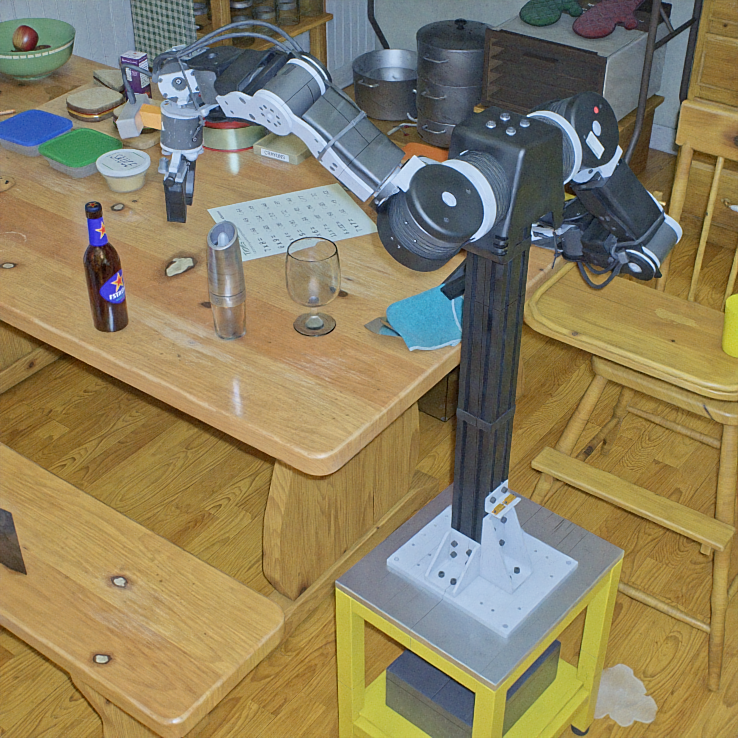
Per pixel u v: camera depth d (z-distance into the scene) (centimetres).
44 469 210.7
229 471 278.0
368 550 252.4
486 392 165.3
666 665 230.6
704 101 334.6
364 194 136.2
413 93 425.8
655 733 217.7
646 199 161.2
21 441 287.1
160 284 205.4
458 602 180.2
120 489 272.8
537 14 372.1
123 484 274.2
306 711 221.8
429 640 175.4
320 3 369.5
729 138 213.7
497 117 145.5
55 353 312.1
